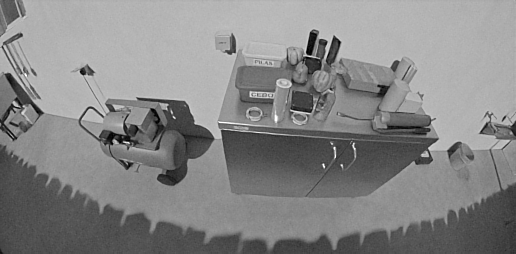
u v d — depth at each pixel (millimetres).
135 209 1151
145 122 1008
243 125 637
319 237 1127
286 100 583
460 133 1396
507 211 873
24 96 1418
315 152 746
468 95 1011
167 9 826
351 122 668
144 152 1111
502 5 390
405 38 823
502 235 692
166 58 1059
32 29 753
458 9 585
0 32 666
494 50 646
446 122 1289
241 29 912
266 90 641
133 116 996
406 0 666
